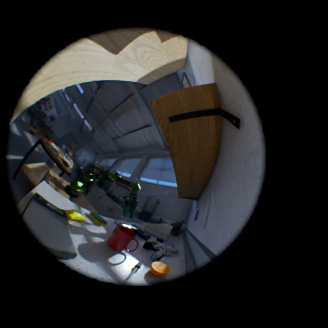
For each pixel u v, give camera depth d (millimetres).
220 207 104
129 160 3835
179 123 238
